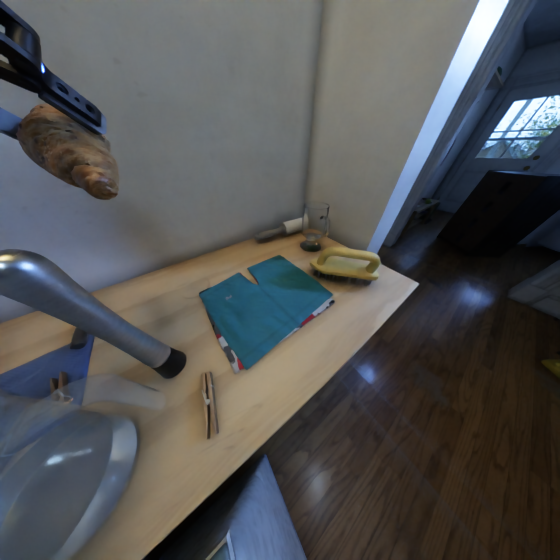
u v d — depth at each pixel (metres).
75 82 0.199
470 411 0.744
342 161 0.401
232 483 0.602
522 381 0.828
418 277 1.580
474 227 1.786
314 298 0.310
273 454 0.665
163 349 0.186
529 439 0.653
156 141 0.279
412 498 0.555
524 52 1.908
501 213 1.539
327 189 0.478
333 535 0.504
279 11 0.268
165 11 0.207
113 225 0.311
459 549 0.470
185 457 0.149
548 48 1.780
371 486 0.583
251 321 0.273
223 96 0.296
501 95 2.162
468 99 1.107
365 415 0.759
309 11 0.290
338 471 0.619
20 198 0.225
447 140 1.276
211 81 0.274
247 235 0.530
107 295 0.340
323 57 0.335
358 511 0.540
